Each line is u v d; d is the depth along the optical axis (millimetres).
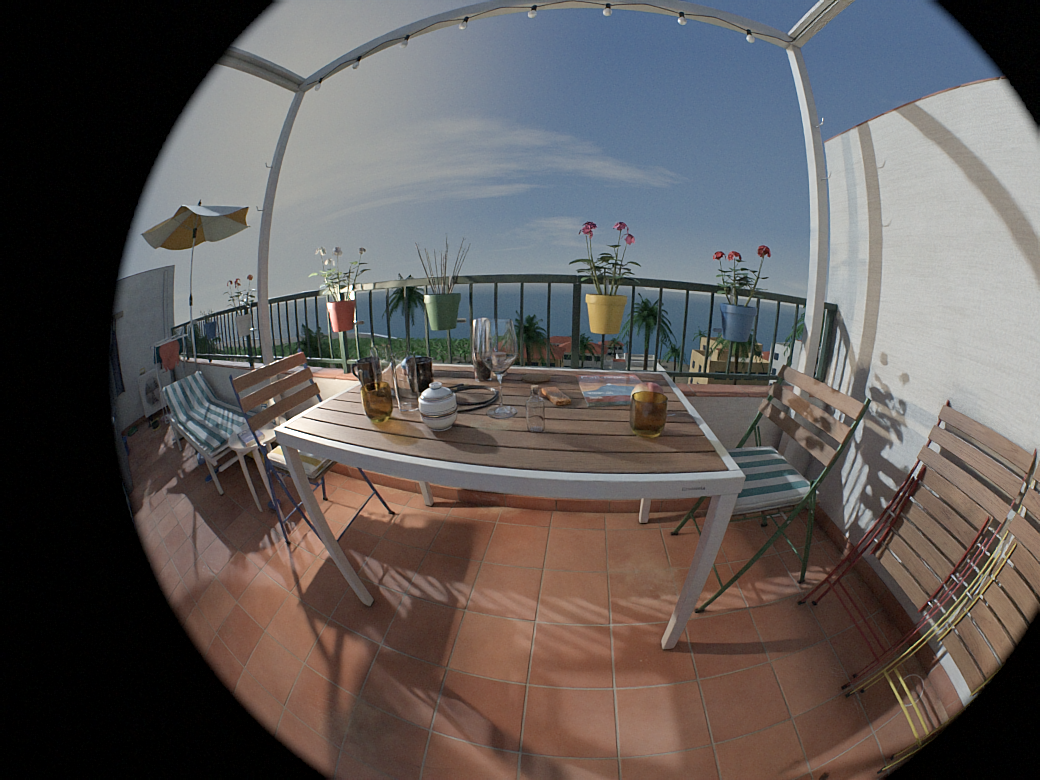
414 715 323
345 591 664
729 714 421
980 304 425
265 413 639
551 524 1299
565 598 904
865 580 773
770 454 1027
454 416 619
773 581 927
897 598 561
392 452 502
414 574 873
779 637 665
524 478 487
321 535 551
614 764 292
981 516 289
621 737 387
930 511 492
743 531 1245
